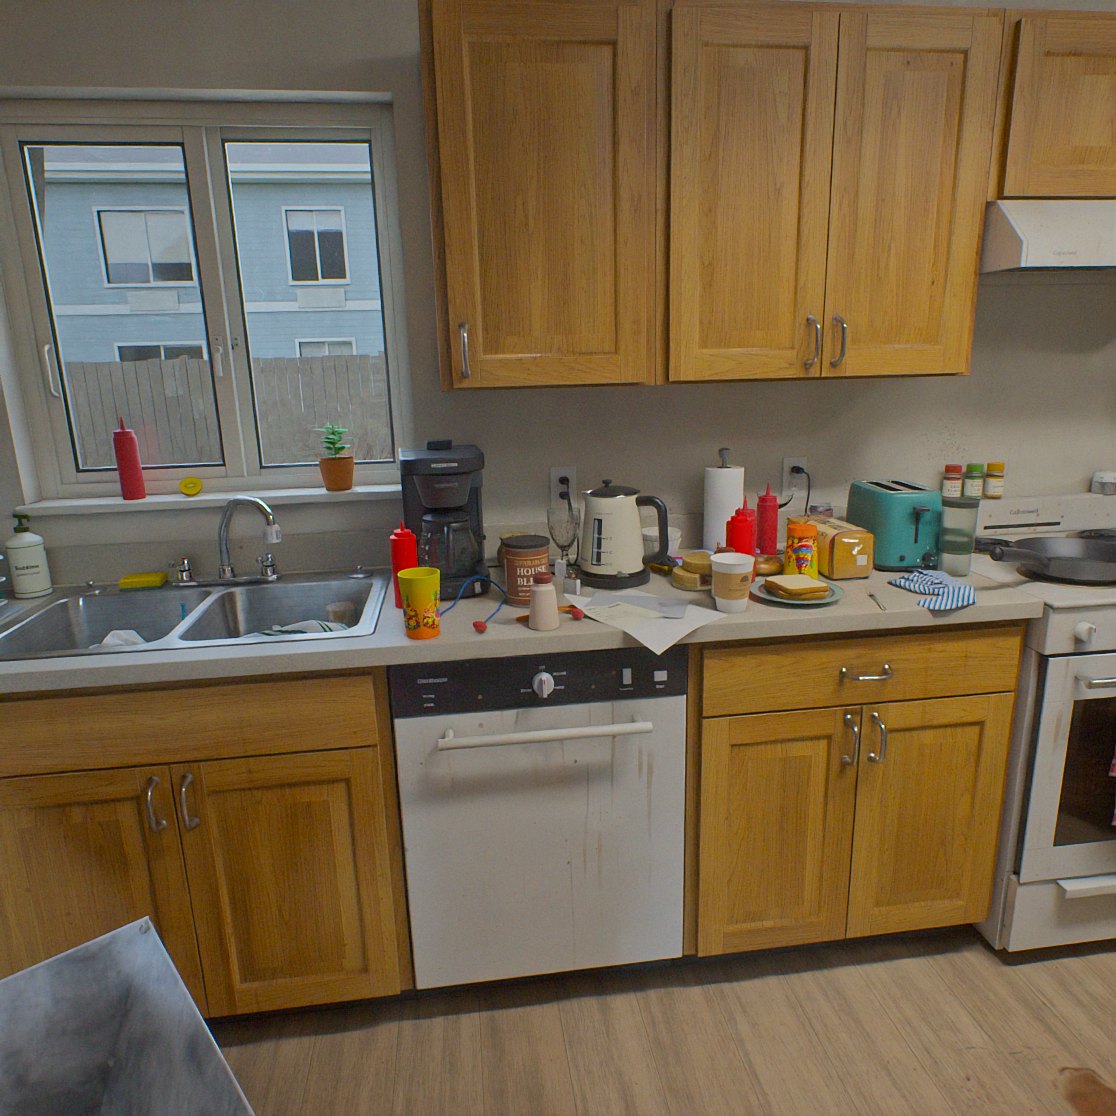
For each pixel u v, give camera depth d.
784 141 1.636
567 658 1.548
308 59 1.775
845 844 1.740
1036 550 1.914
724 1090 1.559
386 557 2.046
